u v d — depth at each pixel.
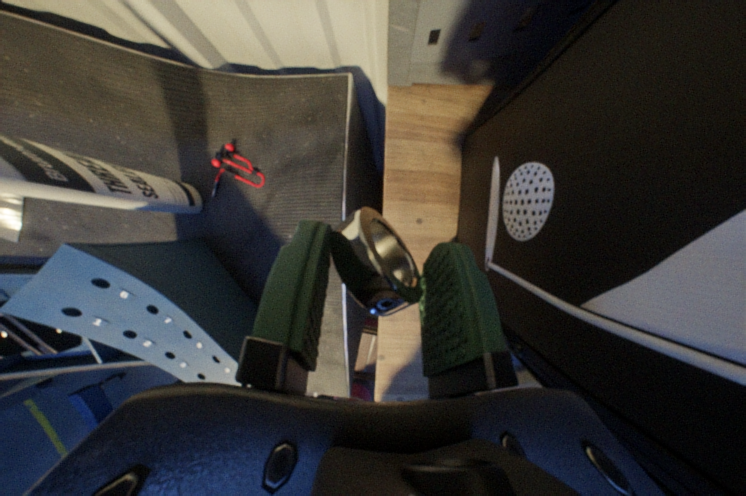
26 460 1.931
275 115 0.226
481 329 0.052
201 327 0.196
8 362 0.352
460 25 0.138
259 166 0.247
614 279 0.061
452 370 0.061
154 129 0.241
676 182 0.054
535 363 0.092
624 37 0.073
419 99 0.213
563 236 0.078
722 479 0.051
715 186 0.050
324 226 0.067
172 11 0.191
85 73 0.232
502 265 0.140
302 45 0.200
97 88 0.235
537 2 0.134
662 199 0.055
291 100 0.220
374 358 1.066
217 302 0.238
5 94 0.246
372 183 0.679
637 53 0.068
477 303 0.057
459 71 0.171
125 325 0.200
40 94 0.242
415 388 0.331
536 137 0.095
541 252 0.093
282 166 0.247
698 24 0.060
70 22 0.242
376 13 0.156
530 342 0.095
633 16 0.073
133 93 0.232
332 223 0.264
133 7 0.189
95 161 0.186
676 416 0.054
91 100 0.239
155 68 0.223
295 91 0.217
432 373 0.069
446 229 0.257
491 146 0.148
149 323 0.198
